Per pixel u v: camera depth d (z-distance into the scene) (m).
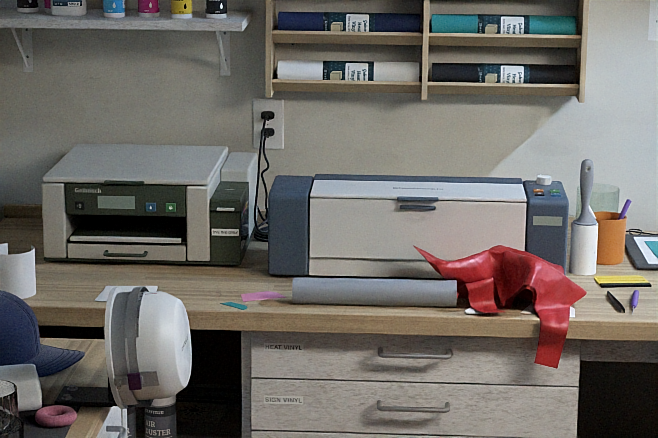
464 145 3.605
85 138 3.650
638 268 3.284
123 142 3.647
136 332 2.431
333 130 3.614
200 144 3.638
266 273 3.242
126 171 3.308
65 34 3.595
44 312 3.015
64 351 2.708
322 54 3.567
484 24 3.450
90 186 3.252
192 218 3.256
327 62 3.504
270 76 3.476
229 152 3.639
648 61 3.538
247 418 3.113
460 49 3.547
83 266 3.281
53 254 3.290
